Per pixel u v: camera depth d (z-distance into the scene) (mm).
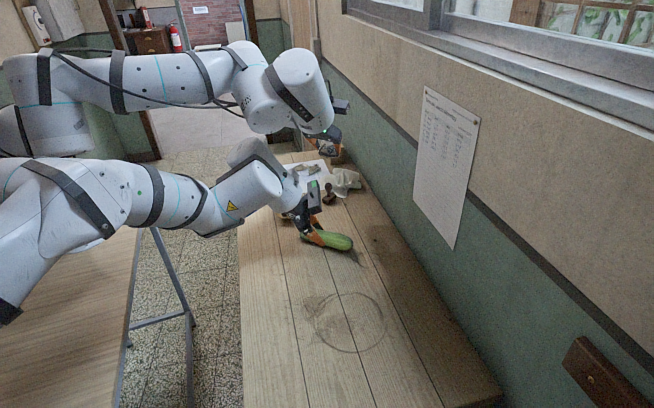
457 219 726
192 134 3912
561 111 440
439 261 843
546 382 549
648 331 380
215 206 766
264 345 772
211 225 764
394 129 977
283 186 880
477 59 612
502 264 607
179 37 6202
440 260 837
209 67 730
